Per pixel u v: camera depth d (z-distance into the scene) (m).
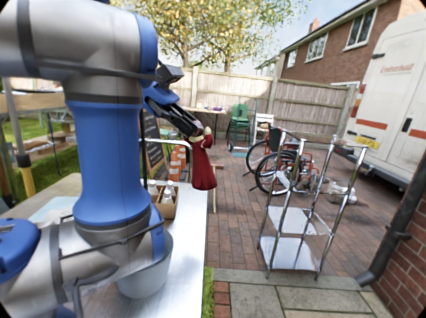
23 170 0.927
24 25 0.136
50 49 0.150
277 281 1.339
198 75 4.657
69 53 0.157
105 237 0.212
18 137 0.880
